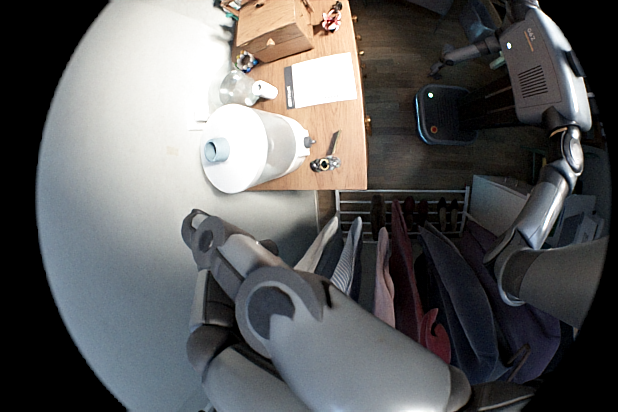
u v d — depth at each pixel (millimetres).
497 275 152
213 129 304
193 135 429
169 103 322
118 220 209
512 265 118
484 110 592
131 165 244
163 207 343
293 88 474
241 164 305
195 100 410
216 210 540
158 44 211
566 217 357
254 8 278
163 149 333
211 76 446
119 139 200
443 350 159
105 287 137
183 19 241
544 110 140
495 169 1078
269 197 873
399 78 1143
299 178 547
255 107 523
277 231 945
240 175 313
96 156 144
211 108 481
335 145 473
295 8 266
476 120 695
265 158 311
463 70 942
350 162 494
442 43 918
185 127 395
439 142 993
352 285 457
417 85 1119
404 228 671
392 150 1322
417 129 1121
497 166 1064
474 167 1146
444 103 906
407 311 392
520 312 173
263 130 295
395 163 1342
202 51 373
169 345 254
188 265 407
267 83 445
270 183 580
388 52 1095
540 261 66
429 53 994
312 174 533
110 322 111
